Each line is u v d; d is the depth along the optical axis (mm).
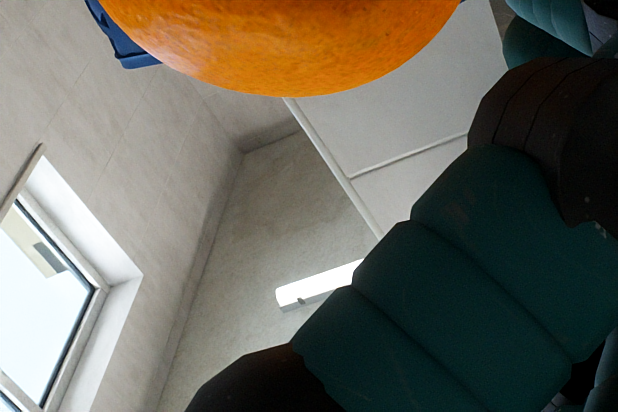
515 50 138
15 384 3355
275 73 165
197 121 4739
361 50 159
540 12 116
